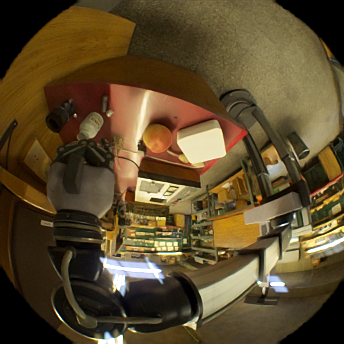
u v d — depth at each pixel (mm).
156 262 4857
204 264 4809
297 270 1044
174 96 241
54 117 154
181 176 481
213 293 76
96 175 103
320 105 449
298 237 1556
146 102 249
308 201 315
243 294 110
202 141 305
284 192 493
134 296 54
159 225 5370
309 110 634
